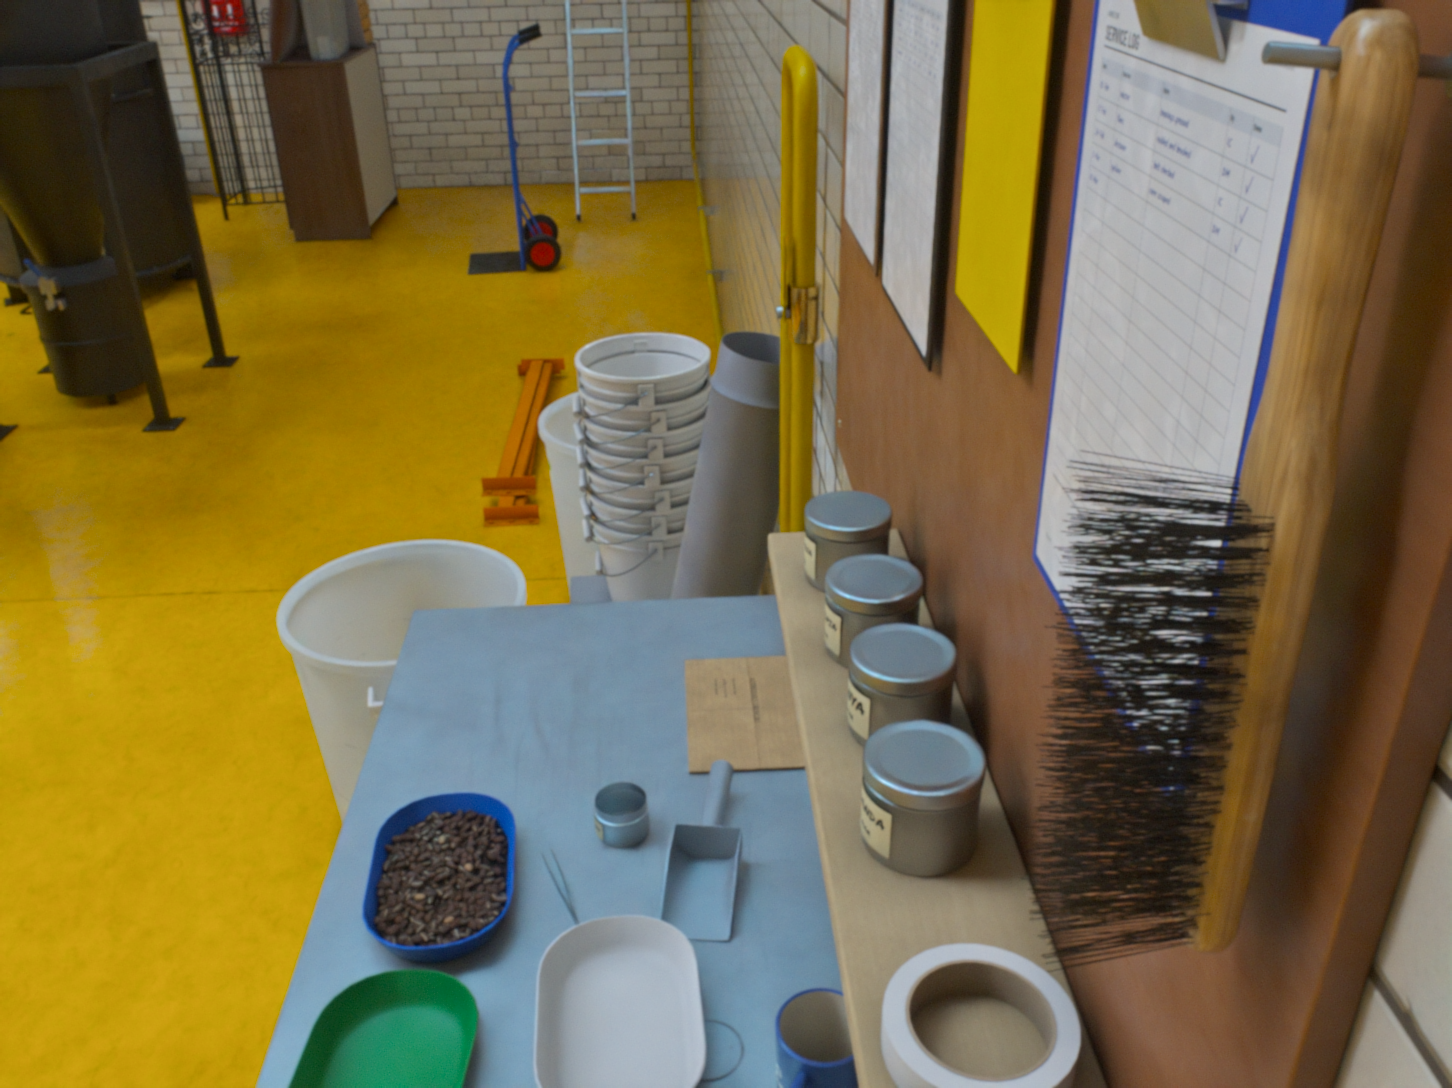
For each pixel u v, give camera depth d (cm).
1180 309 49.2
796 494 184.4
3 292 648.7
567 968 119.1
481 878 129.2
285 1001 117.4
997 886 77.8
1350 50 31.8
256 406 497.0
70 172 454.8
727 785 138.4
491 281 647.4
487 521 401.7
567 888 128.5
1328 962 42.2
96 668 330.8
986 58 77.5
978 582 89.5
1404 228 35.9
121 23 579.5
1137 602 38.7
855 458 149.3
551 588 363.3
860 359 142.1
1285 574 37.5
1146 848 44.5
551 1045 111.3
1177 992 55.3
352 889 130.3
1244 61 42.9
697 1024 110.8
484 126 837.0
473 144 842.2
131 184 600.2
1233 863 42.9
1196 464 48.2
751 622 175.5
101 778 289.5
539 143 843.9
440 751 150.8
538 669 166.1
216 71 813.0
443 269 669.8
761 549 217.9
